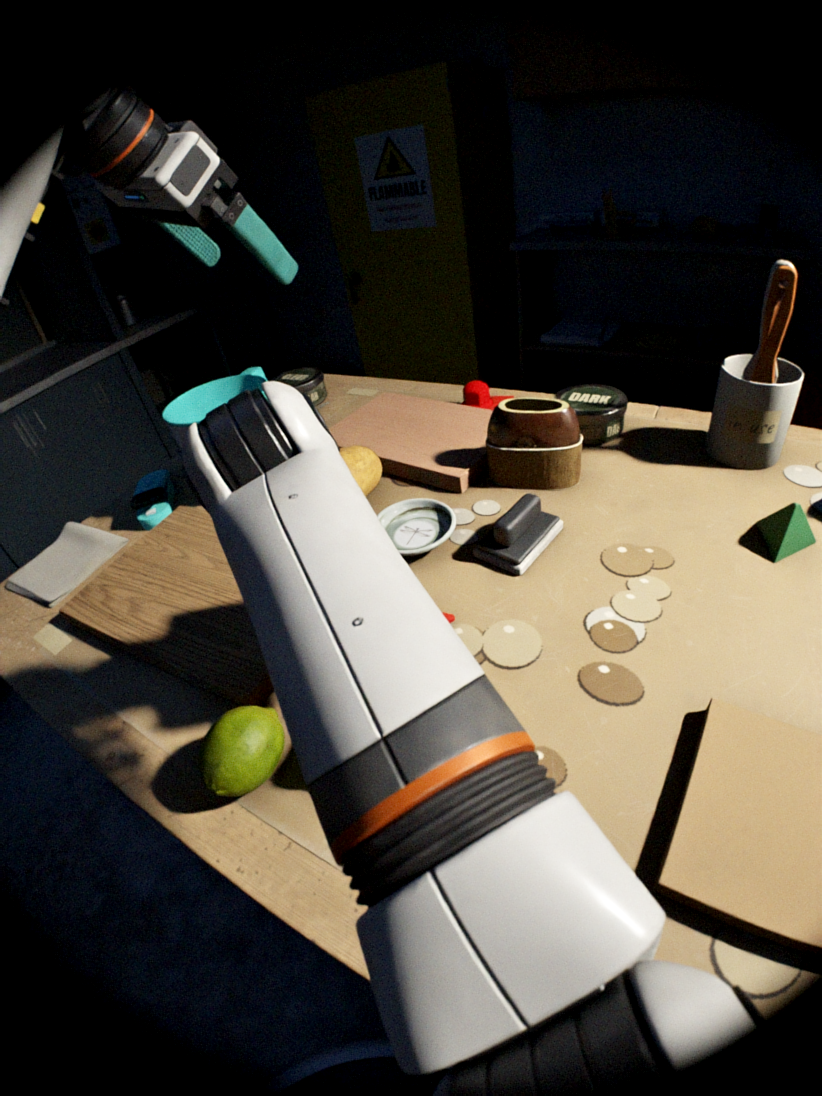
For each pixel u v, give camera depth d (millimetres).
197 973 943
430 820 130
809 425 1225
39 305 1792
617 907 113
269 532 196
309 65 1943
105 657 481
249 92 2143
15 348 1800
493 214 1871
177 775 375
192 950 981
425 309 2012
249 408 239
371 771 139
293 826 335
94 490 1734
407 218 1791
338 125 1661
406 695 149
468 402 754
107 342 1695
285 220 2562
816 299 1680
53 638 512
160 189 293
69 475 1640
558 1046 96
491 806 132
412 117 1537
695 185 1646
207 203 315
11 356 1786
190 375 2526
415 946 115
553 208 1941
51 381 1499
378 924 122
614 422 635
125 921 1032
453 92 1446
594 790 327
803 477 545
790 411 521
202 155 298
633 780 328
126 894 1081
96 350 1631
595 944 108
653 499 551
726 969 236
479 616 457
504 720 156
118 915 1043
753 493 536
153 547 577
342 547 189
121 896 1078
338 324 2862
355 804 137
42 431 1524
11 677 476
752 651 388
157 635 465
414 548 529
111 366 1675
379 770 138
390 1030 114
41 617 543
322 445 245
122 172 289
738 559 465
